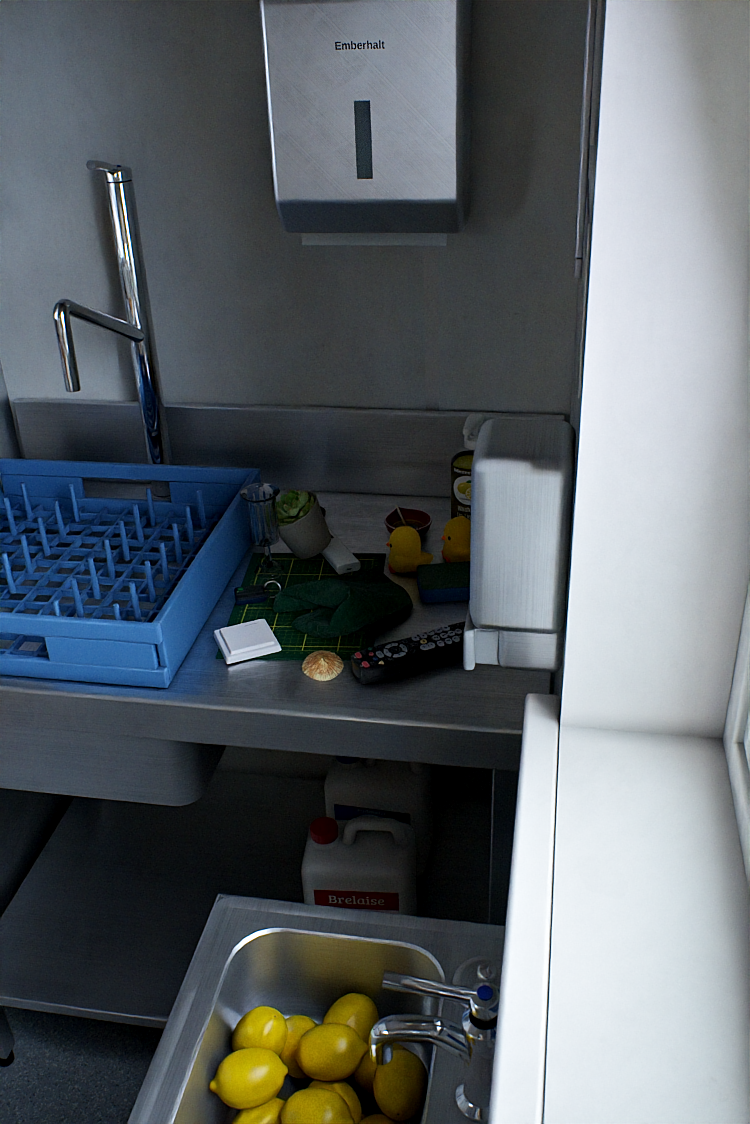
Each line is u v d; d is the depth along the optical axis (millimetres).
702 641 915
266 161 1664
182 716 1343
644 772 925
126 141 1686
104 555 1712
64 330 1483
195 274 1778
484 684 1383
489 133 1587
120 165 1632
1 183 1756
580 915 788
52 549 1724
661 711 959
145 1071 1906
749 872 803
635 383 811
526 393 1783
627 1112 649
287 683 1399
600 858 838
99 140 1692
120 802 2215
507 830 1407
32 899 1985
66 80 1653
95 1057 1933
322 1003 1131
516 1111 652
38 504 1873
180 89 1631
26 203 1766
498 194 1629
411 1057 1002
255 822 2150
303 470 1897
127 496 1923
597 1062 680
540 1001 723
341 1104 958
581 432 838
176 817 2170
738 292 763
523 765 940
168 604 1395
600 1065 678
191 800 1584
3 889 2001
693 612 902
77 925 1926
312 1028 1036
